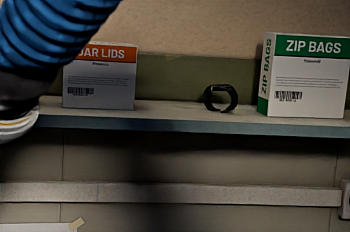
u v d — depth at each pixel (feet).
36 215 4.034
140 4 3.898
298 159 4.265
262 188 4.196
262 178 4.249
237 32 4.038
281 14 4.064
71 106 3.490
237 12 4.012
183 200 4.118
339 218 4.404
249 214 4.285
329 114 3.791
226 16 4.005
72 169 4.014
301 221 4.360
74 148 3.989
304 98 3.727
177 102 3.994
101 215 4.108
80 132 3.975
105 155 4.032
